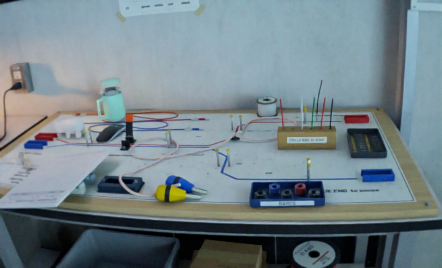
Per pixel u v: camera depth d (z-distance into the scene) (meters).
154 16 1.251
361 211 0.723
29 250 1.351
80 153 0.969
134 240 1.385
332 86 1.272
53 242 1.515
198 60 1.287
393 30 1.190
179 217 0.765
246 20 1.228
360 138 1.031
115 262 1.432
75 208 0.789
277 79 1.283
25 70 1.332
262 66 1.273
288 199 0.747
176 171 0.914
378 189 0.791
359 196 0.773
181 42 1.272
